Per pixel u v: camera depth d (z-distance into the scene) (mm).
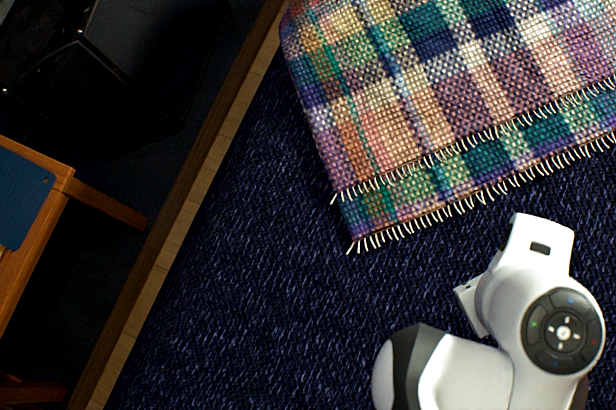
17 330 1848
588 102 1055
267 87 1211
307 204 1114
